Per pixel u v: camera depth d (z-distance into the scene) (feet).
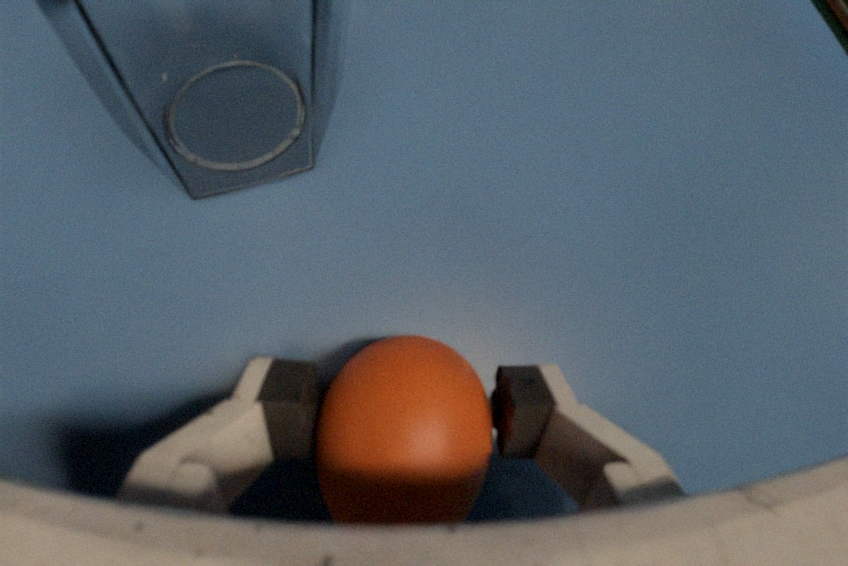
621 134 0.573
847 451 0.587
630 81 0.620
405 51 0.497
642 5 0.721
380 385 0.262
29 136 0.335
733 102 0.727
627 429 0.449
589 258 0.492
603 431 0.237
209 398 0.338
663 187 0.571
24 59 0.349
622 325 0.482
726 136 0.676
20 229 0.314
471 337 0.423
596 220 0.512
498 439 0.294
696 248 0.560
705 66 0.730
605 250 0.503
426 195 0.450
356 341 0.389
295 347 0.372
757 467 0.499
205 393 0.338
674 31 0.731
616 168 0.549
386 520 0.239
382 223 0.427
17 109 0.336
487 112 0.506
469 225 0.455
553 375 0.292
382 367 0.272
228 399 0.343
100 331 0.321
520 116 0.521
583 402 0.441
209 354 0.348
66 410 0.294
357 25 0.488
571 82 0.572
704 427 0.484
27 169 0.328
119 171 0.360
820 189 0.777
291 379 0.264
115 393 0.313
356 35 0.483
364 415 0.253
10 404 0.277
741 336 0.548
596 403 0.445
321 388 0.369
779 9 1.099
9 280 0.301
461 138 0.484
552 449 0.267
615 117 0.580
